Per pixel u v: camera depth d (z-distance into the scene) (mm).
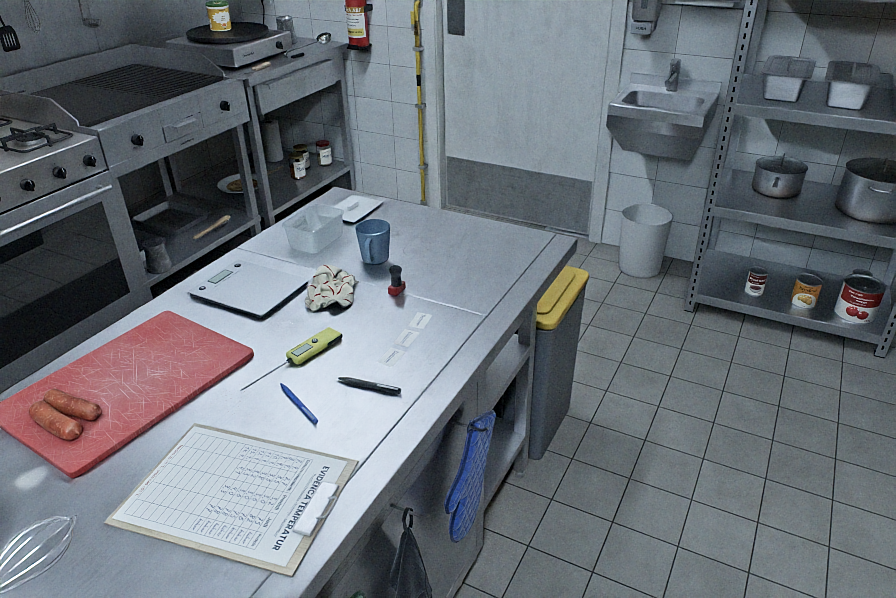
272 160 4209
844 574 1980
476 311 1530
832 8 2718
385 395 1295
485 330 1468
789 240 3230
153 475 1127
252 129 3361
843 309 2867
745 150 3127
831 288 3086
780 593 1932
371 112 3976
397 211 1969
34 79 3050
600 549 2063
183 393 1287
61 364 1390
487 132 3736
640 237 3254
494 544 2084
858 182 2660
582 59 3308
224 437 1199
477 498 1567
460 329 1472
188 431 1215
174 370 1346
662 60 3104
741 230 3312
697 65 3047
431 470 1444
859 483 2263
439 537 1590
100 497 1097
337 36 3834
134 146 2771
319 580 984
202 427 1223
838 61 2711
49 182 2489
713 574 1986
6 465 1158
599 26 3198
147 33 3538
